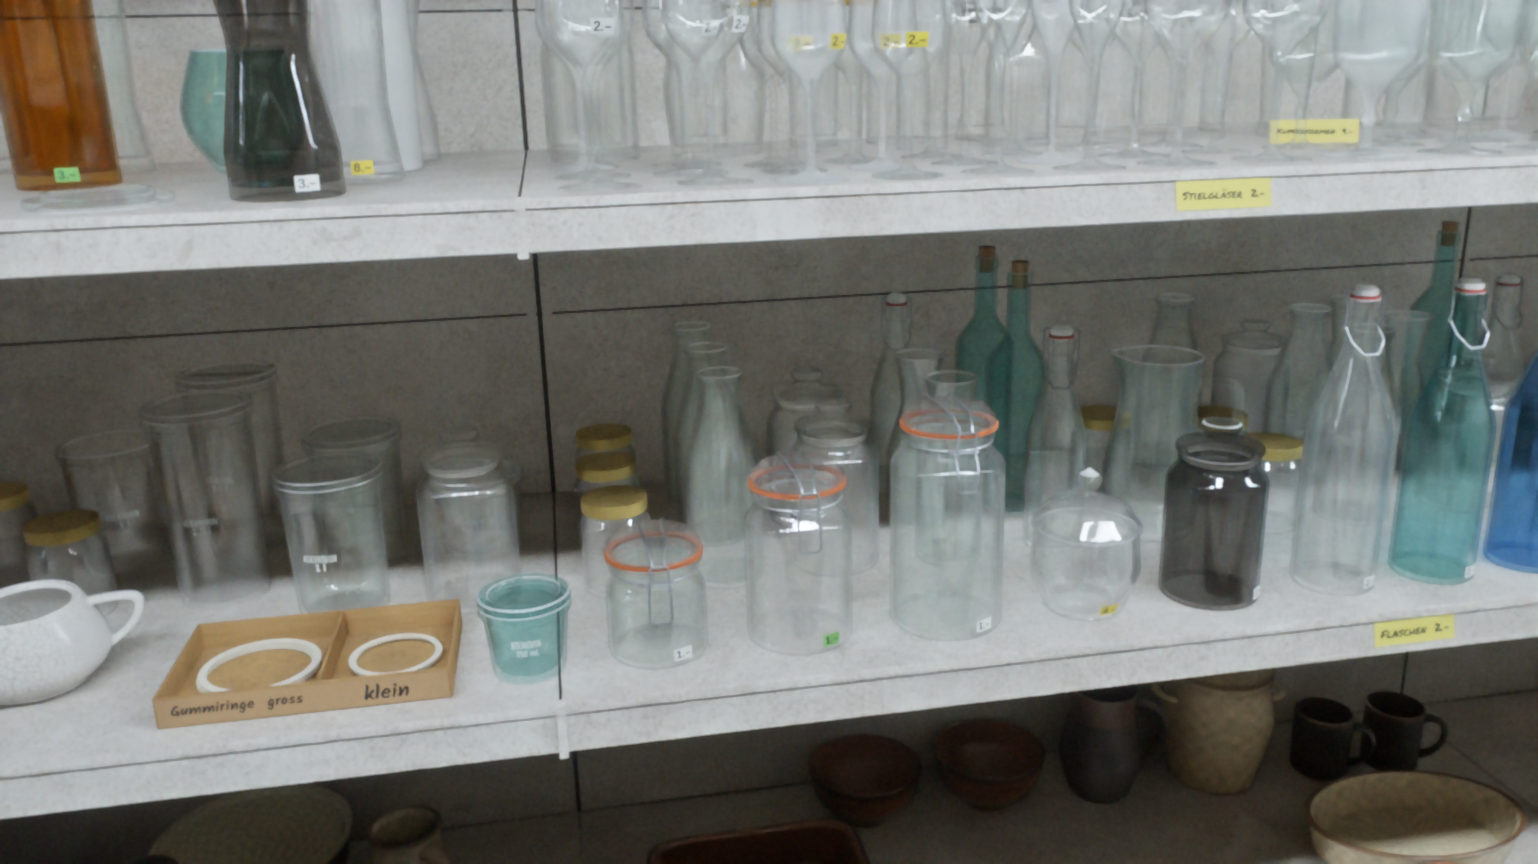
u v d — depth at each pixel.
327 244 0.925
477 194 0.985
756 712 1.107
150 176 1.230
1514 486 1.547
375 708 1.076
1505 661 1.993
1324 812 1.665
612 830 1.708
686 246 1.553
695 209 0.972
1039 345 1.682
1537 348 1.834
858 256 1.599
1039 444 1.725
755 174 1.099
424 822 1.539
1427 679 1.973
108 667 1.162
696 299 1.575
